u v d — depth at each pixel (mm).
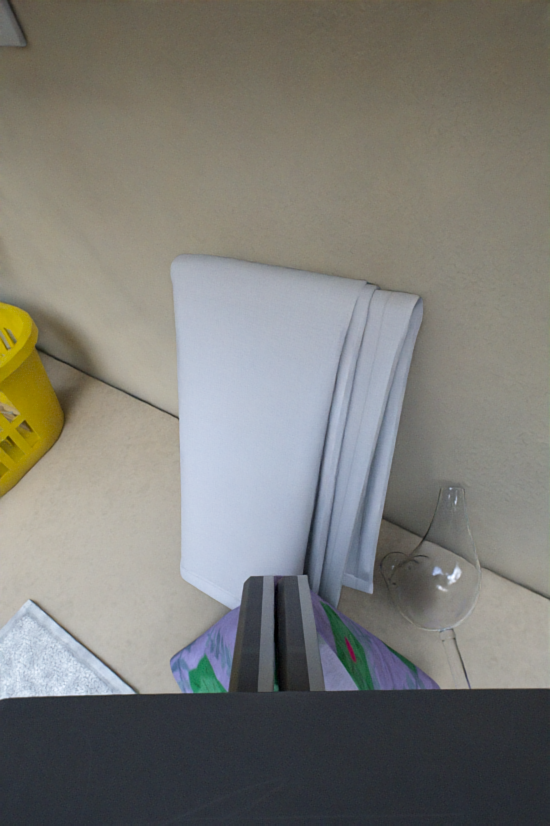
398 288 204
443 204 166
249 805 55
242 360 238
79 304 414
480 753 61
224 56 173
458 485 287
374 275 207
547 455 226
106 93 218
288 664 93
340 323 200
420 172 162
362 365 213
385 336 197
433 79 141
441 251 180
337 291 200
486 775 58
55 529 401
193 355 249
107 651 330
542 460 230
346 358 209
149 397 485
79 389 513
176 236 266
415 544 350
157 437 452
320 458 240
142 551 377
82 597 358
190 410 266
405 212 176
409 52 139
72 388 516
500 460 248
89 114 235
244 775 58
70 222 321
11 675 325
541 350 186
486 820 54
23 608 355
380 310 194
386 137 160
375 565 344
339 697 70
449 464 276
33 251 388
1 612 360
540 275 165
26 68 237
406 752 61
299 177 192
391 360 200
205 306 236
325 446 241
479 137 145
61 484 432
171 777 58
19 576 377
